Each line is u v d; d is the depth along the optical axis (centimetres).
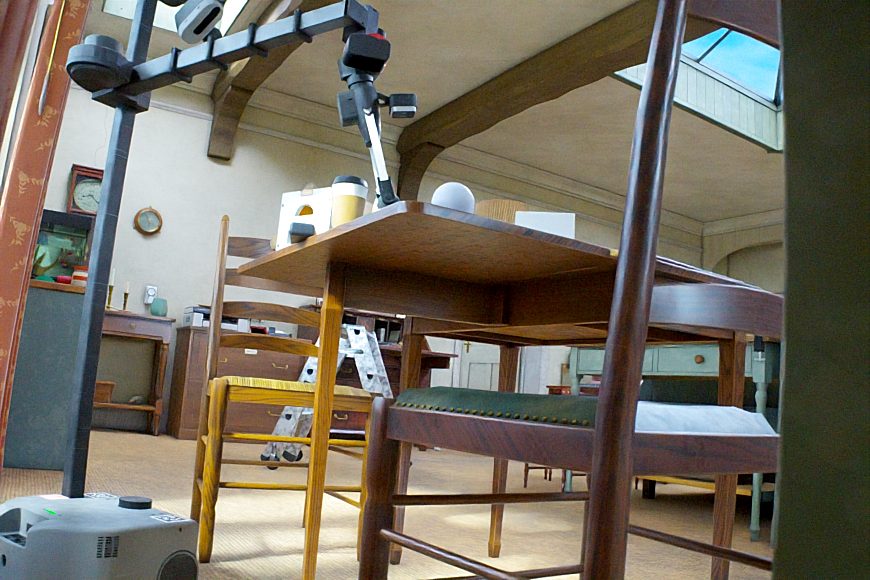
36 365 265.6
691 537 245.4
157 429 452.9
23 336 263.7
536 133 587.1
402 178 599.6
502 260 125.1
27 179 219.1
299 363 495.8
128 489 245.6
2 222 212.4
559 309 136.9
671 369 285.2
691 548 94.3
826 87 26.6
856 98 25.5
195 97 516.6
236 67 463.2
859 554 23.1
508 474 422.5
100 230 148.2
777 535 25.9
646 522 274.3
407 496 93.9
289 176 553.8
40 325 267.5
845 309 24.9
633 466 63.8
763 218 749.5
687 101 496.9
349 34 117.9
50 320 269.6
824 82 26.7
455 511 271.8
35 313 266.7
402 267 140.6
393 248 122.3
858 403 24.0
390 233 110.6
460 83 503.0
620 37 381.4
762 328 69.9
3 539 118.5
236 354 471.9
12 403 259.7
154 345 489.8
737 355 137.9
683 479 273.8
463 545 209.8
